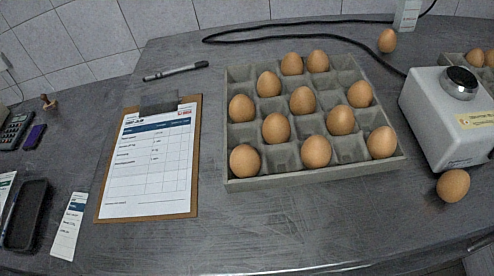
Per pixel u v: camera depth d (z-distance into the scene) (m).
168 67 0.551
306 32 0.584
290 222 0.314
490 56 0.416
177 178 0.365
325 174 0.327
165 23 0.643
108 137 0.438
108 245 0.311
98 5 0.569
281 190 0.343
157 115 0.452
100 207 0.345
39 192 0.491
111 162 0.396
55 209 0.463
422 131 0.339
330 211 0.317
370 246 0.282
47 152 0.572
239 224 0.319
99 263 0.295
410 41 0.536
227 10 0.633
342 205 0.320
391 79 0.457
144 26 0.641
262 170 0.337
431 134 0.316
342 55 0.470
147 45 0.633
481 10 0.615
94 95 0.694
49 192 0.492
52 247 0.408
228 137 0.374
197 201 0.342
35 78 0.713
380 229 0.293
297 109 0.385
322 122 0.375
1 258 0.389
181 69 0.528
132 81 0.537
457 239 0.277
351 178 0.342
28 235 0.423
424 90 0.322
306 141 0.328
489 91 0.383
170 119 0.442
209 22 0.656
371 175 0.341
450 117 0.283
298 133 0.384
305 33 0.581
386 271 0.824
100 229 0.326
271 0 0.619
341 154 0.363
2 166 0.561
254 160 0.323
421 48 0.516
